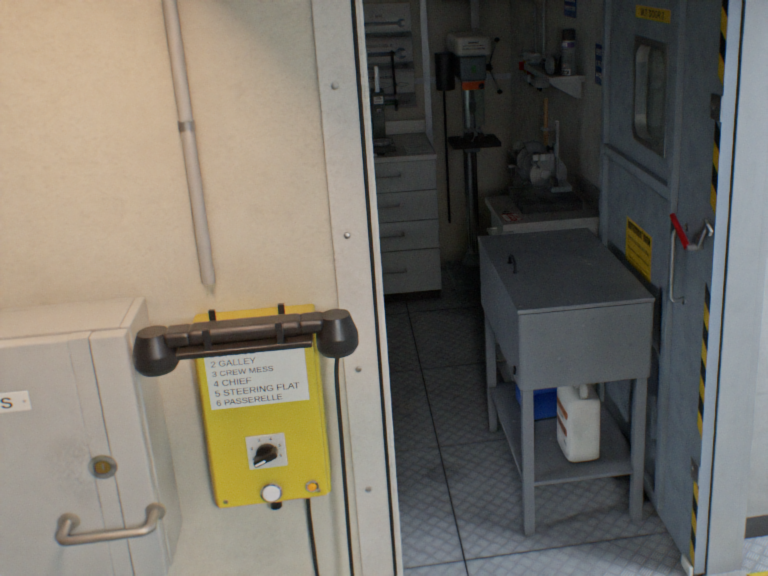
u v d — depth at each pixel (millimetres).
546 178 3852
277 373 1055
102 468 1002
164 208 1029
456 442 3532
